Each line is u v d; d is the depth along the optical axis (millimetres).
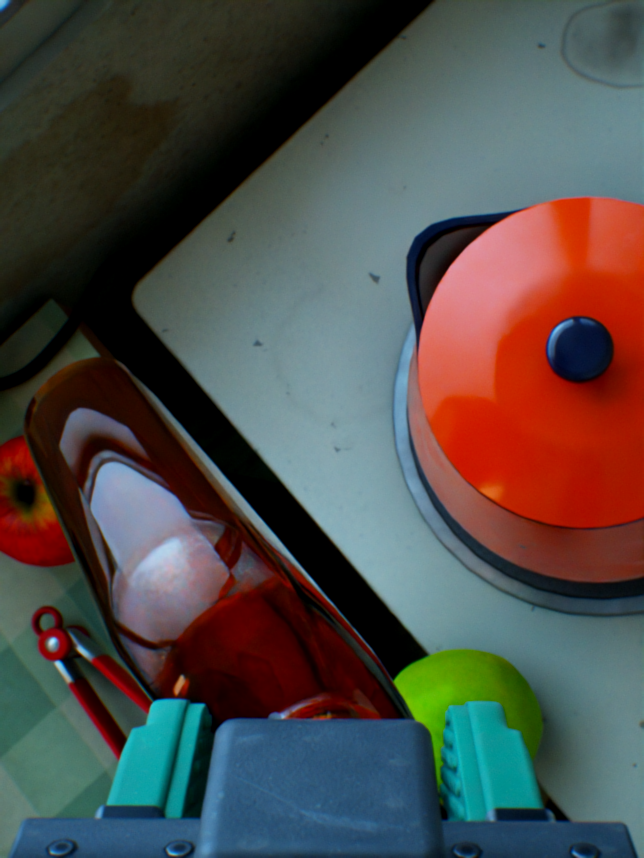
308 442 687
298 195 702
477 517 575
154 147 695
